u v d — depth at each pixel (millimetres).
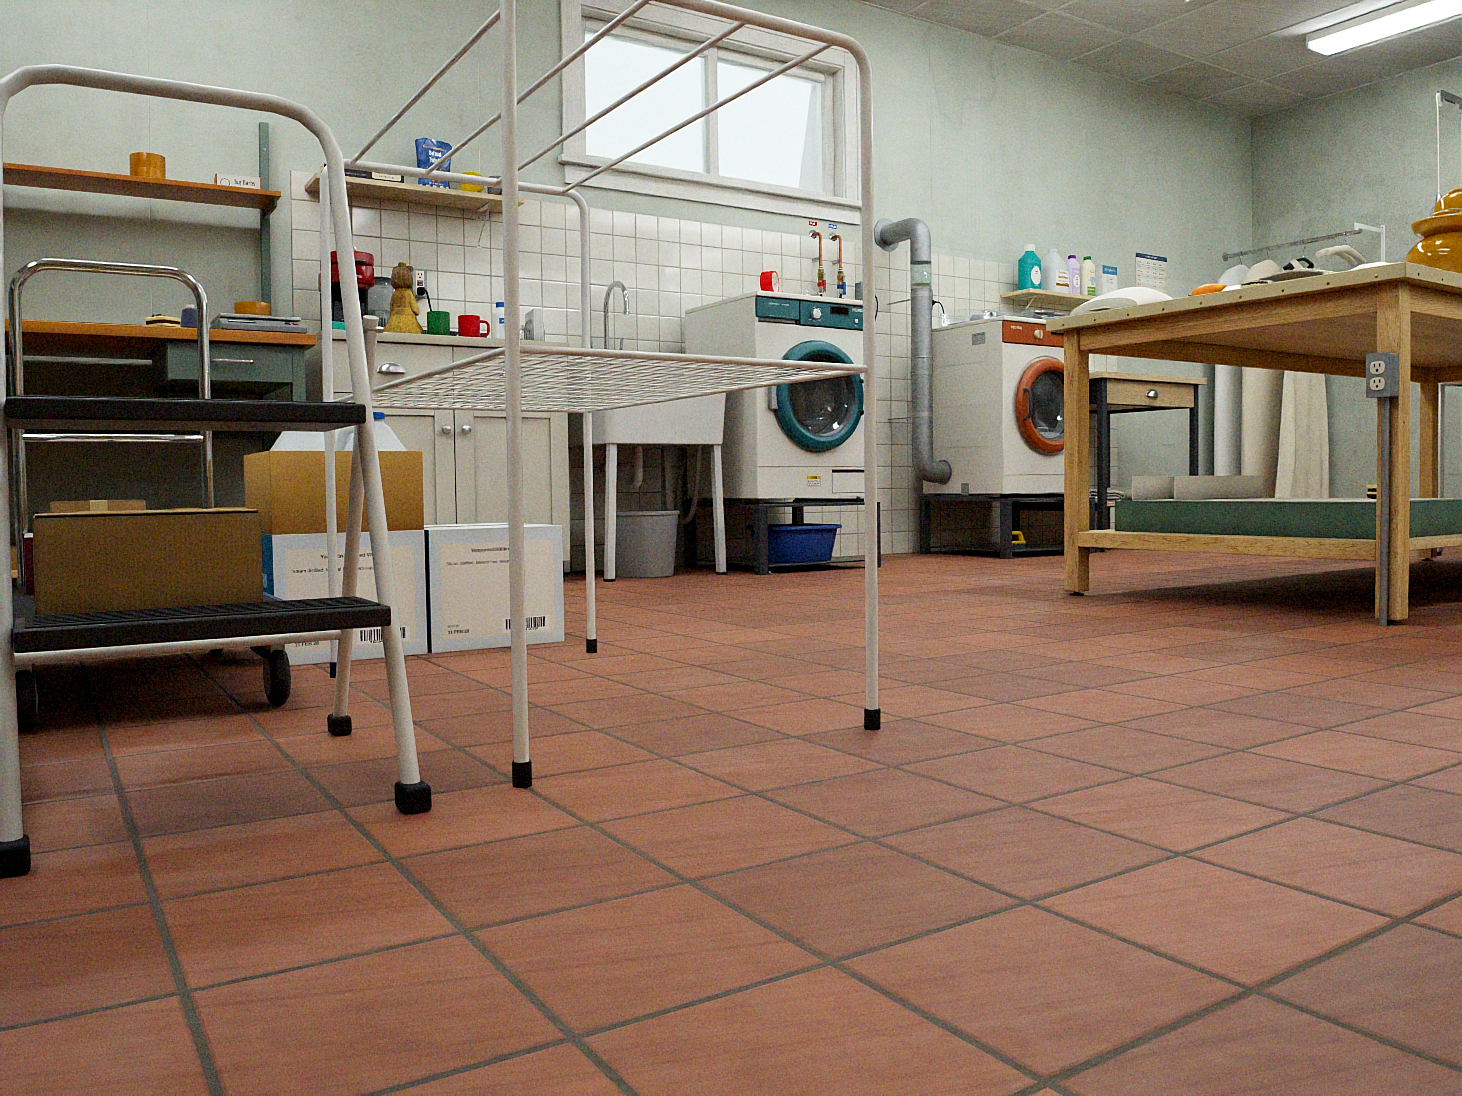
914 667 2165
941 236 5833
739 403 4562
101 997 771
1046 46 6077
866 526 1609
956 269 5888
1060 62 6286
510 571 1322
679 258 4994
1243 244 7265
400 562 2389
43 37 3656
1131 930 874
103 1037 712
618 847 1103
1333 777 1307
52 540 1648
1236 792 1256
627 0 4807
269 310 3647
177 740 1592
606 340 4750
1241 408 6996
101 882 1004
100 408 1156
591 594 2407
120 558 1699
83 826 1176
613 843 1115
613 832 1151
